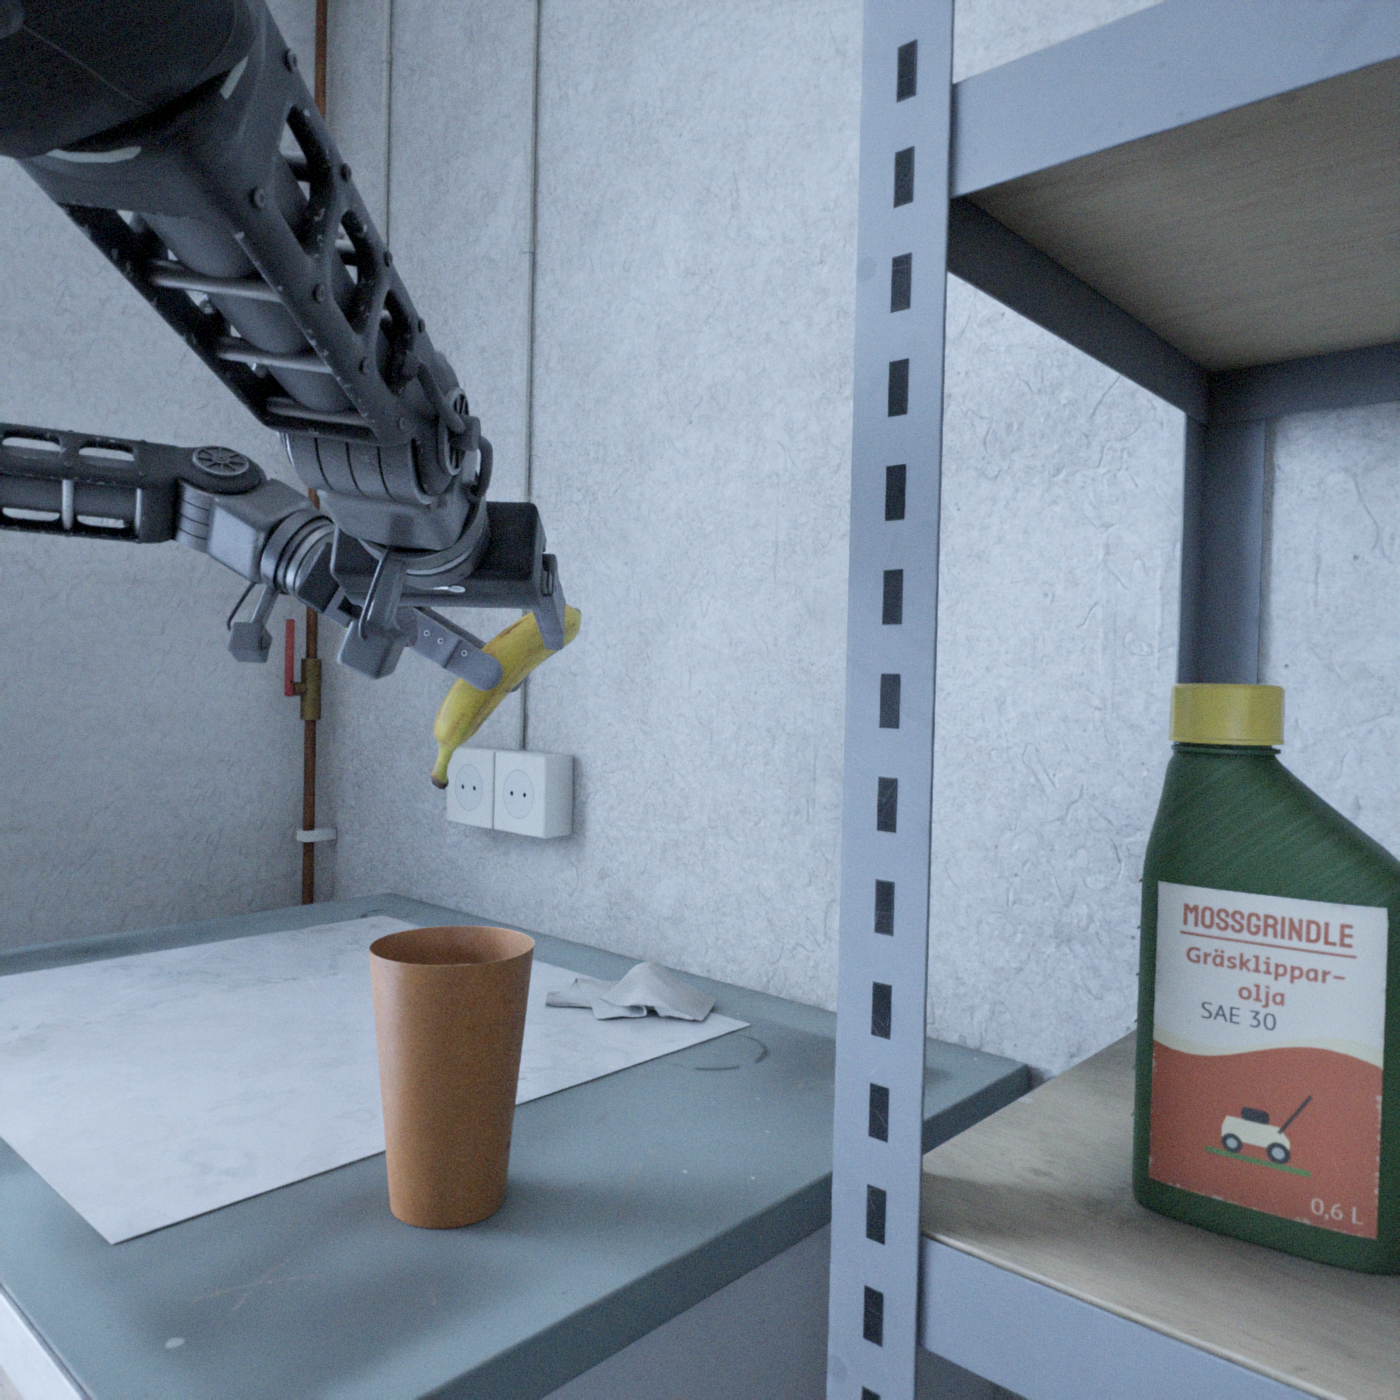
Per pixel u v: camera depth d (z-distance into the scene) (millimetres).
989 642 806
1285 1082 378
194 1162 589
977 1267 375
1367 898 366
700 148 1002
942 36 381
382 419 412
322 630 1467
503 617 1200
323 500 501
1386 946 364
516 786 1121
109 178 266
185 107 256
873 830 400
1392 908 364
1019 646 790
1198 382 679
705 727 998
